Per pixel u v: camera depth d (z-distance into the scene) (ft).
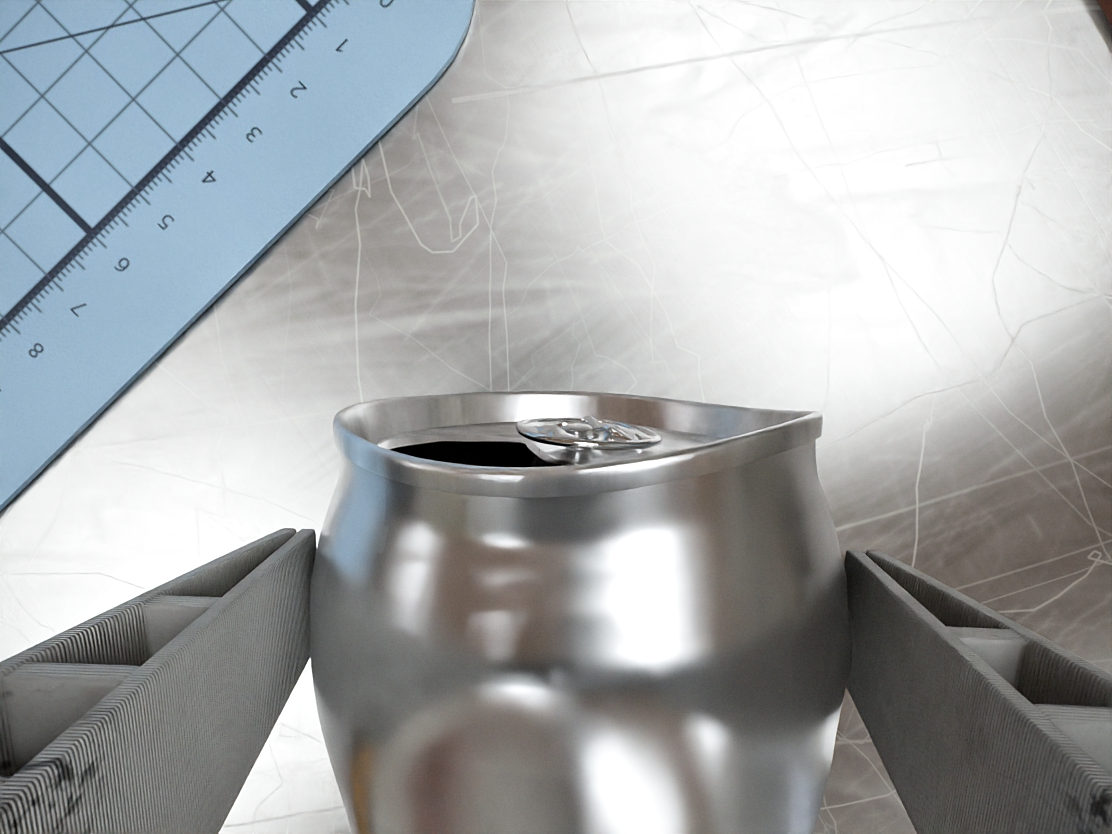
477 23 0.414
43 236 0.412
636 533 0.229
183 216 0.412
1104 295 0.430
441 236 0.423
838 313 0.429
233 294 0.424
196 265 0.414
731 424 0.367
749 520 0.242
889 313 0.430
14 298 0.414
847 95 0.419
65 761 0.165
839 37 0.417
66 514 0.433
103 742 0.178
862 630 0.296
